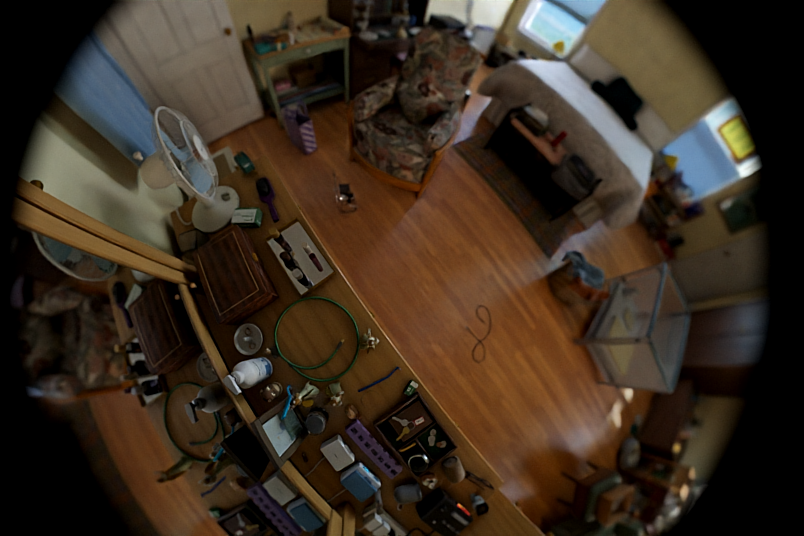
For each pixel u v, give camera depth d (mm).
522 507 1129
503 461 1253
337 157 1815
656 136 1632
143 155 454
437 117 1491
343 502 476
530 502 1146
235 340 566
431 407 605
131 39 574
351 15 1240
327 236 1584
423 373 1395
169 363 318
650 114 1579
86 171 295
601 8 1285
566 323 1664
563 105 1518
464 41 1037
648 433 1280
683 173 1658
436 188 1857
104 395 156
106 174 376
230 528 184
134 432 169
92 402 134
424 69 1205
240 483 275
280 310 629
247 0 941
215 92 1332
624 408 1487
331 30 1322
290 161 1741
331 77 1914
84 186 283
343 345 627
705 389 1108
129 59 667
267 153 1739
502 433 1322
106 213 349
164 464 178
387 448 551
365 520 433
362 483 469
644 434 1311
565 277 1525
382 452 526
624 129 1691
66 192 224
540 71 1626
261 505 270
